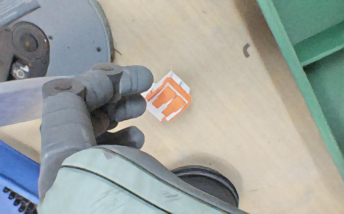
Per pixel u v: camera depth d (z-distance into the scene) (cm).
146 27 22.6
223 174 28.6
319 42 19.5
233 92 24.2
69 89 14.0
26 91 15.1
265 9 17.0
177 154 28.2
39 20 22.4
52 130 11.1
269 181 28.3
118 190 8.0
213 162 28.1
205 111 25.5
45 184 9.3
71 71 24.2
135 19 22.4
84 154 9.0
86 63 23.6
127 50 23.7
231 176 28.6
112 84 16.4
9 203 34.6
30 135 29.5
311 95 19.2
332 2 19.6
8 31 23.2
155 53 23.5
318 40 19.8
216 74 23.7
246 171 28.0
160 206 7.7
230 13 21.2
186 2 21.3
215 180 26.2
